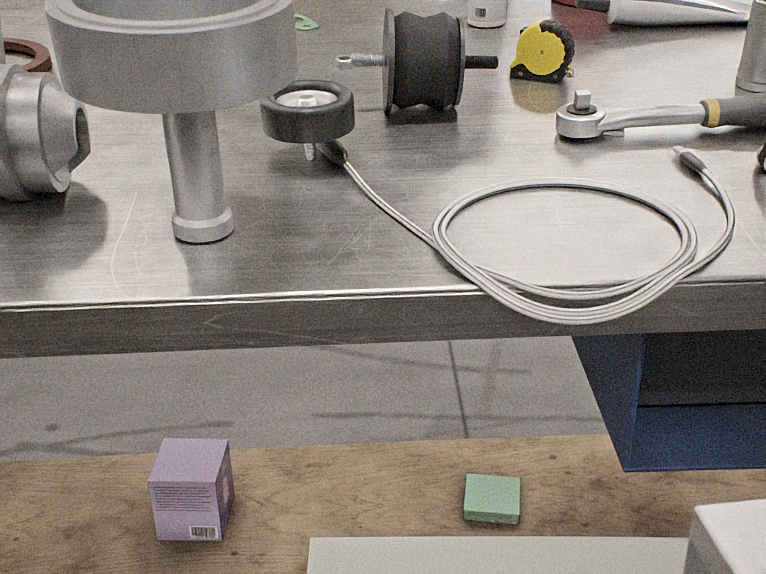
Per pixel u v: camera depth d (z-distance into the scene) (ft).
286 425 5.854
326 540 3.999
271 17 1.596
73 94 1.634
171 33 1.514
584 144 2.232
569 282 1.722
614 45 2.820
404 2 3.241
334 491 4.407
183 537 4.164
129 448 5.706
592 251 1.812
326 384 6.192
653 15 2.905
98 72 1.566
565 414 5.906
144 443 5.741
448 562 3.891
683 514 4.269
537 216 1.935
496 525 4.218
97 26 1.542
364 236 1.876
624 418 2.142
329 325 1.742
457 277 1.740
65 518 4.305
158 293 1.709
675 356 2.245
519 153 2.197
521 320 1.755
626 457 2.149
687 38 2.852
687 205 1.963
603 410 2.317
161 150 2.238
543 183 2.041
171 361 6.433
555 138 2.264
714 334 2.218
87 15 1.568
